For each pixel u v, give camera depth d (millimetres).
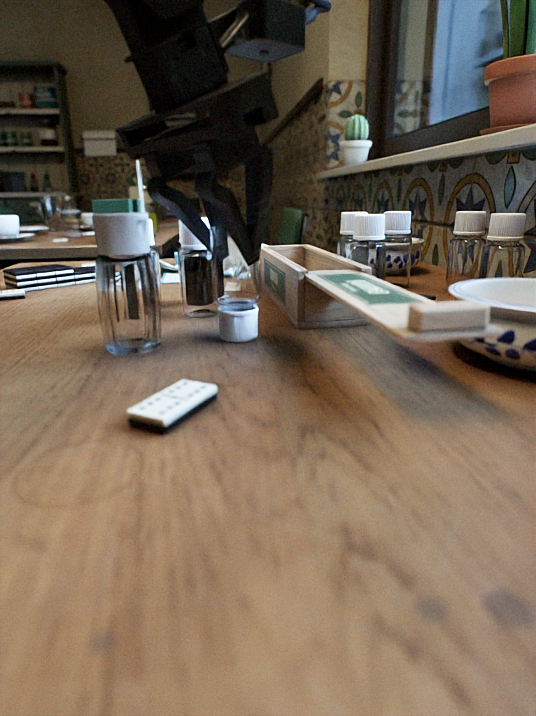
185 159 362
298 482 196
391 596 140
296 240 1356
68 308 513
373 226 494
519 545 159
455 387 287
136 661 122
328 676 117
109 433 239
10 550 161
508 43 650
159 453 220
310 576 147
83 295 580
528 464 205
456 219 534
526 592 140
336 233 1556
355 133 1403
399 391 283
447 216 804
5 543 164
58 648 125
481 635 127
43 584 146
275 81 2836
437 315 227
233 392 286
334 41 1533
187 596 141
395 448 220
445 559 153
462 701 111
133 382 305
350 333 402
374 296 312
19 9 3496
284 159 2620
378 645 125
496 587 142
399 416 252
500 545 159
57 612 136
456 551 157
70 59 3619
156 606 138
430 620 132
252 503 183
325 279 378
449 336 231
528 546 158
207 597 140
